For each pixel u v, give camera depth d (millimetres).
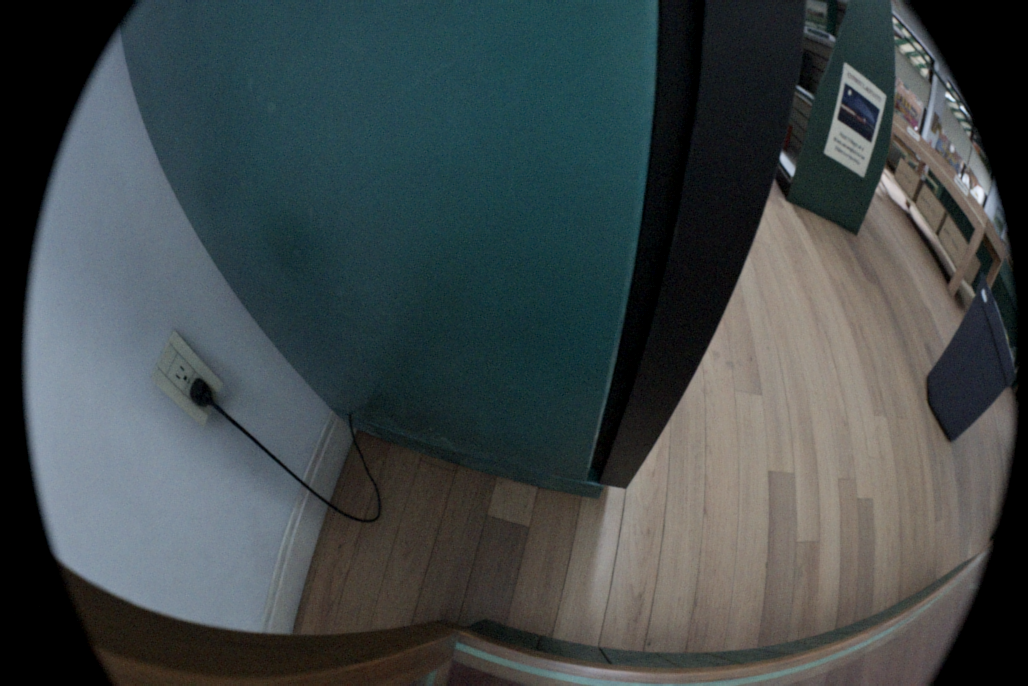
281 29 85
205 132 135
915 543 270
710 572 457
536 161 140
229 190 187
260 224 217
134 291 168
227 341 346
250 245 245
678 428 615
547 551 527
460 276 215
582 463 416
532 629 454
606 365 246
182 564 224
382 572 520
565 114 119
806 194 976
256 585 378
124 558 112
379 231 199
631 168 129
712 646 380
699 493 539
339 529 567
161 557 186
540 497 580
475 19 91
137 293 173
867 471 449
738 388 641
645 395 262
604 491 572
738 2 54
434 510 583
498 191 159
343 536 559
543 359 263
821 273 808
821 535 422
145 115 95
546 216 163
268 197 190
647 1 70
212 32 67
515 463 488
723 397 635
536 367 274
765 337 701
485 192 161
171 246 218
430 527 566
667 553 493
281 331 382
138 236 157
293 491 505
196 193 193
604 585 482
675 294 176
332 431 605
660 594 456
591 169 136
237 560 345
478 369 302
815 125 726
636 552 504
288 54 99
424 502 592
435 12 89
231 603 307
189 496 266
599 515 550
